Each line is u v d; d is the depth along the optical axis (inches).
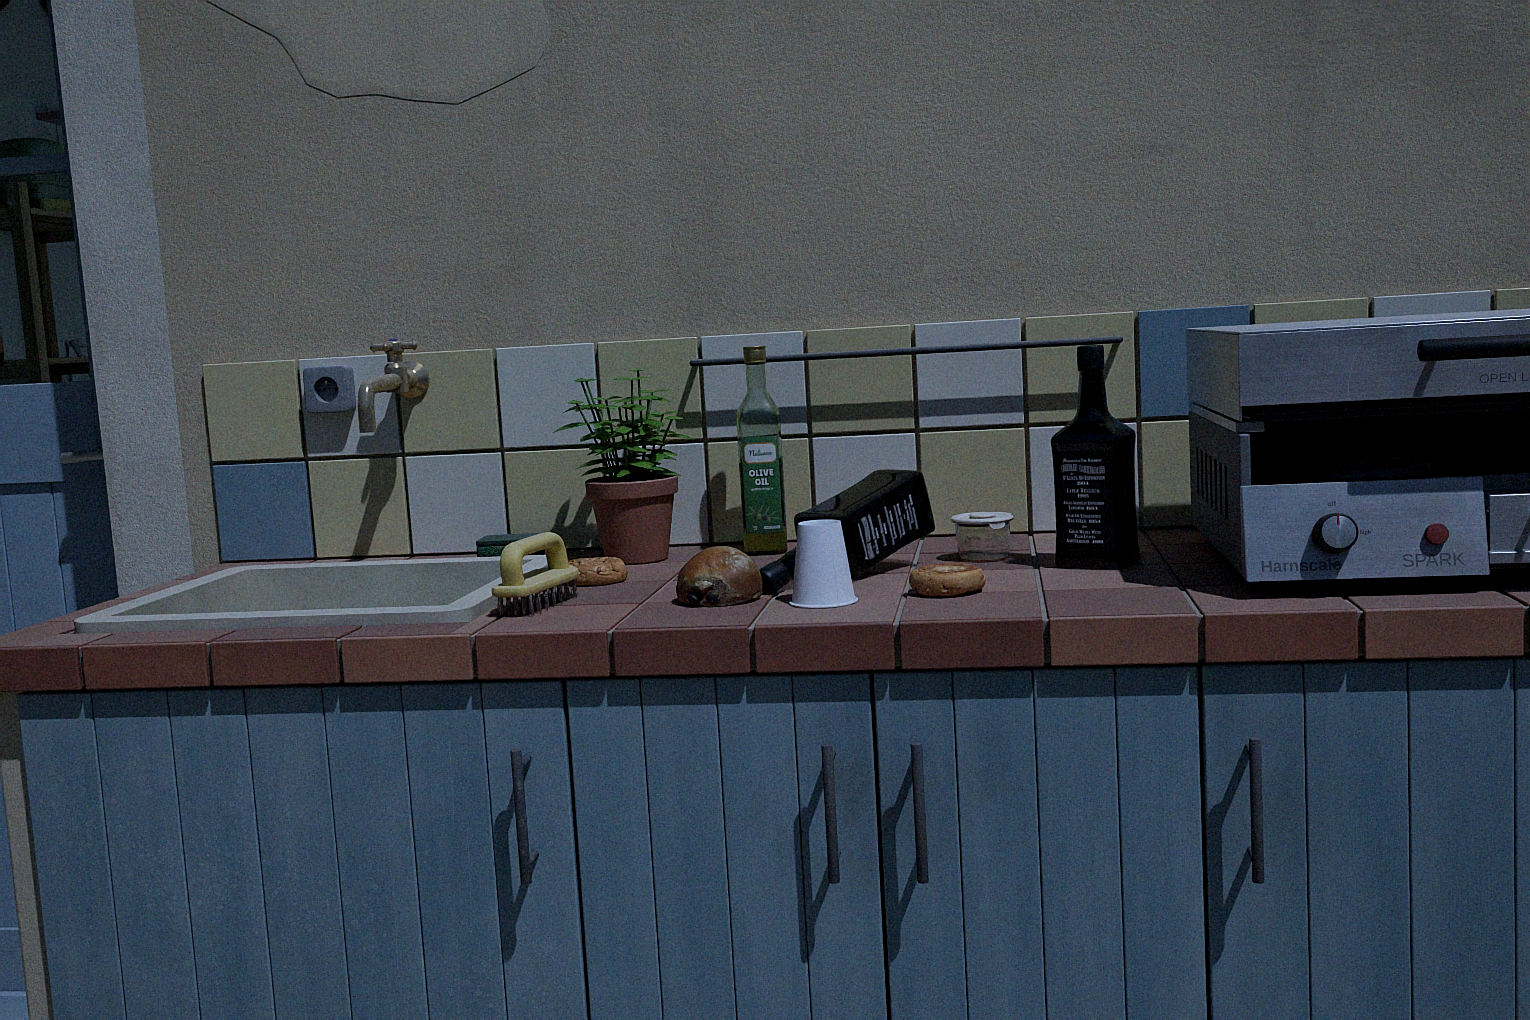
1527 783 60.87
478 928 68.23
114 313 92.71
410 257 89.63
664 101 86.33
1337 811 62.08
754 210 86.37
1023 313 84.94
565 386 88.82
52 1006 71.86
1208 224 82.92
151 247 91.83
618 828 66.67
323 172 89.74
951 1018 65.56
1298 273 82.57
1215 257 83.09
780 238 86.36
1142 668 62.49
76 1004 71.64
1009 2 82.96
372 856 68.53
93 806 70.22
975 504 86.24
